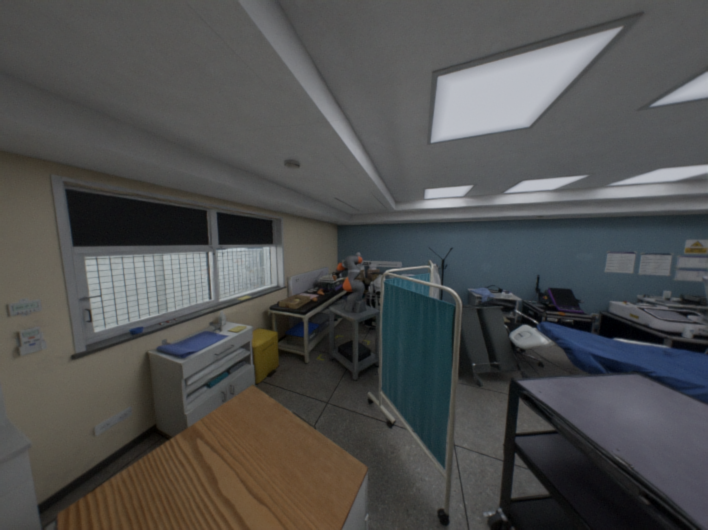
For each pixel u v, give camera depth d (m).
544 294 2.856
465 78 0.799
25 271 0.911
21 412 0.914
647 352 1.605
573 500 0.662
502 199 2.693
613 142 1.315
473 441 1.326
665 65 0.745
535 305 2.853
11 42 0.526
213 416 0.888
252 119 0.854
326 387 1.815
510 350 1.840
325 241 3.804
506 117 1.046
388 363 1.361
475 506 0.999
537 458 0.791
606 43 0.657
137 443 1.296
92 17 0.467
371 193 2.137
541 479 0.730
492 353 1.857
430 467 1.172
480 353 1.802
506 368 1.774
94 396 1.122
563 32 0.629
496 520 0.893
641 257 2.727
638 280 2.758
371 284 2.884
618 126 1.135
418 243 3.755
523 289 3.237
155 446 1.288
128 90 0.692
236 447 0.754
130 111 0.804
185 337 1.512
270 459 0.713
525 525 0.836
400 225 3.844
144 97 0.725
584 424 0.647
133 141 0.905
